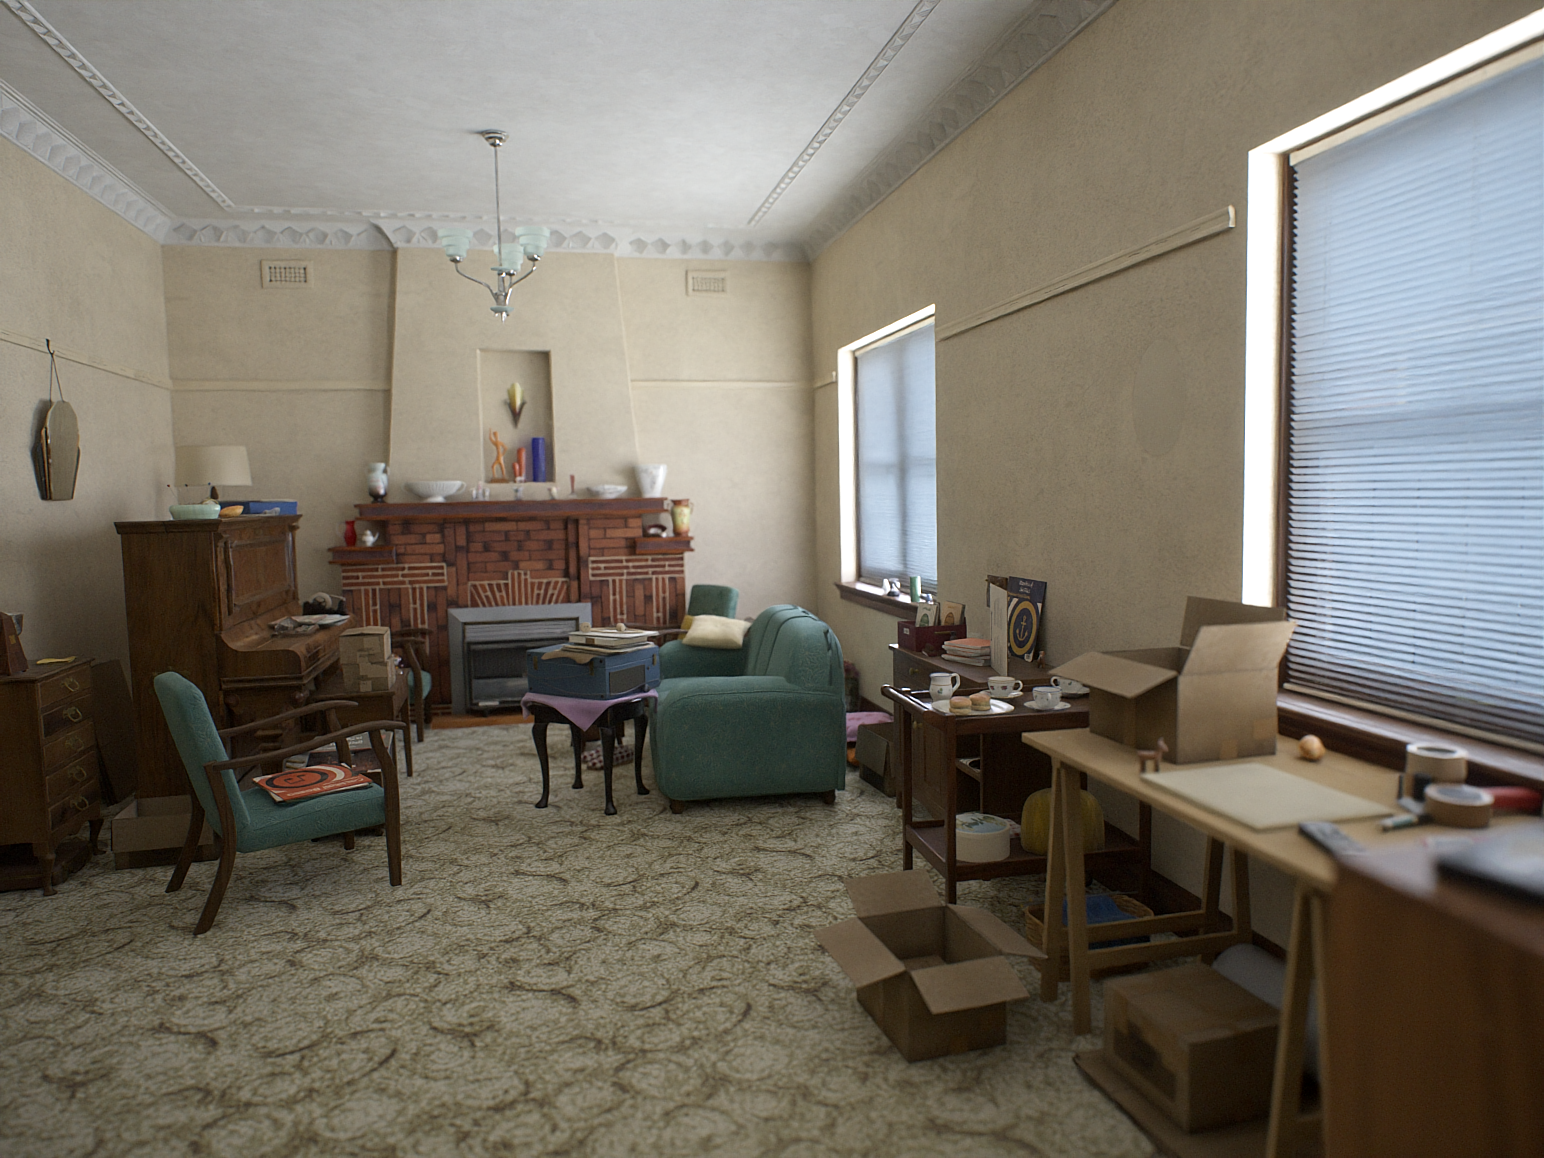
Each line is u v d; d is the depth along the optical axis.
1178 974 2.437
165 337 6.165
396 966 3.085
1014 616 4.155
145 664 4.233
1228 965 2.940
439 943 3.240
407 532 6.356
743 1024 2.706
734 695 4.402
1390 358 2.474
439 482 6.342
